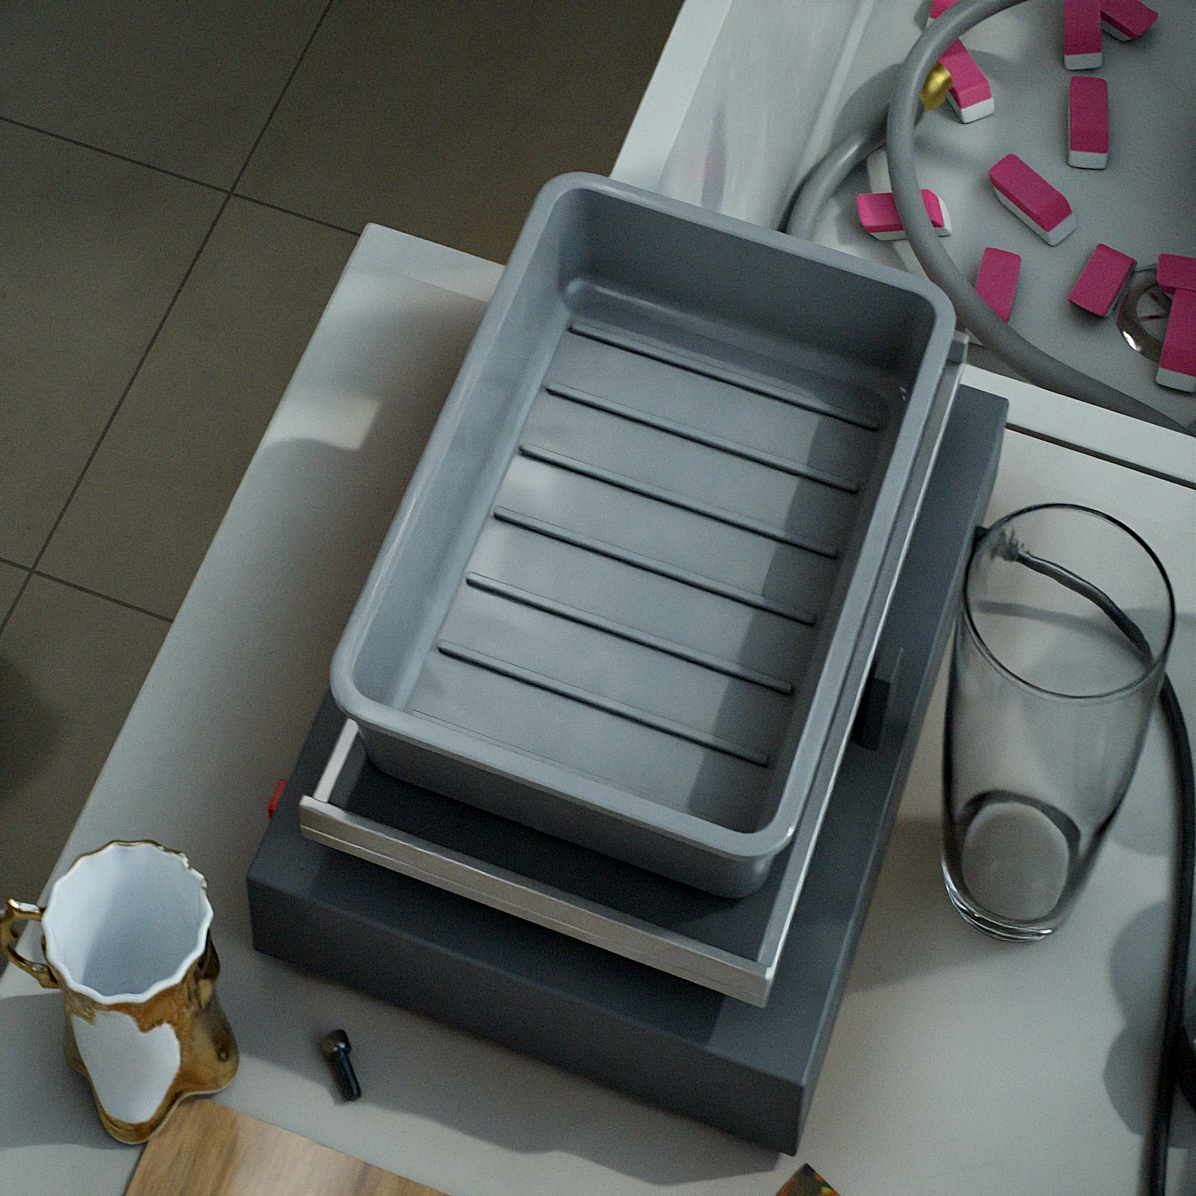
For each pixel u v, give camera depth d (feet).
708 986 3.285
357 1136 3.430
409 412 4.055
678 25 4.504
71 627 7.499
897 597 3.681
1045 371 4.966
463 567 3.570
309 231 8.297
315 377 4.087
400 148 8.489
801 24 5.104
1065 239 5.275
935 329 3.615
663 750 3.425
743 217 4.972
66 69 8.644
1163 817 3.704
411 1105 3.454
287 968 3.555
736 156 4.815
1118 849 3.676
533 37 8.762
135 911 3.421
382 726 3.268
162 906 3.410
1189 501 3.995
